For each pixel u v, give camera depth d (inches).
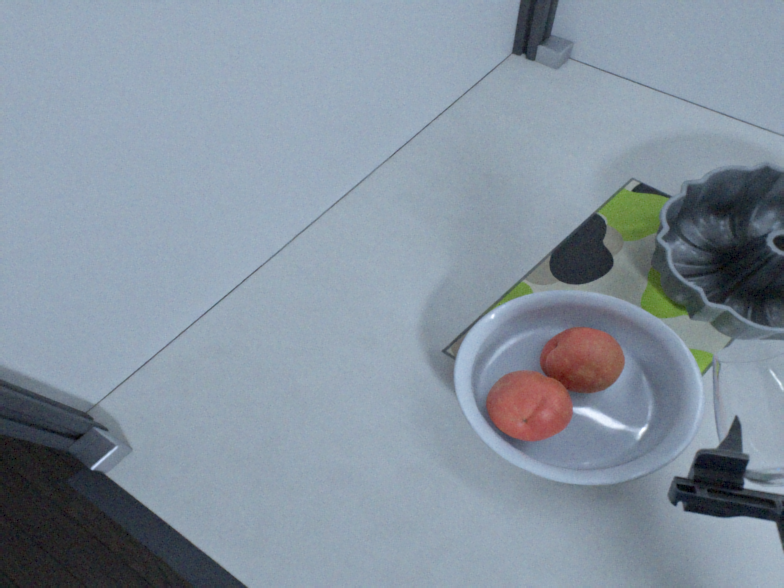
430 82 33.47
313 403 28.01
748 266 28.06
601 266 31.04
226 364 29.17
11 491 57.00
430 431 27.15
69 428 25.25
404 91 31.94
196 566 24.90
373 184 34.36
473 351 25.96
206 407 28.13
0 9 14.95
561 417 24.06
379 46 27.74
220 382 28.72
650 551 24.42
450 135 35.98
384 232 32.67
